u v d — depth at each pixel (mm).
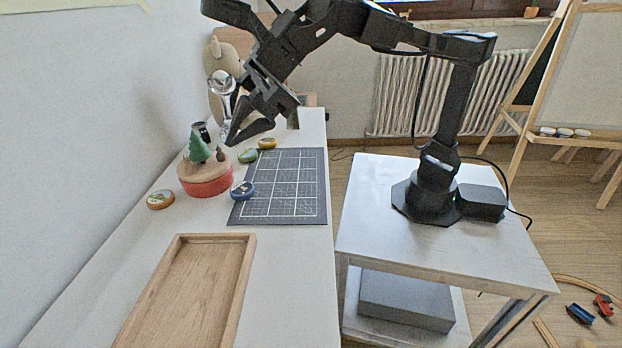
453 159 624
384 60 1698
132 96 519
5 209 307
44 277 349
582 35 1233
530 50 1663
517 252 605
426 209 700
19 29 323
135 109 527
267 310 328
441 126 616
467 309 1075
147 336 301
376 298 872
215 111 680
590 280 1164
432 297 869
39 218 344
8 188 310
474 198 682
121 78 491
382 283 915
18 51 322
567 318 1035
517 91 1609
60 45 375
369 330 883
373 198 775
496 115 1918
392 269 616
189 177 479
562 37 1249
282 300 338
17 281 318
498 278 553
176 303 332
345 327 898
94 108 431
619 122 1335
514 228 664
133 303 340
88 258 416
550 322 1025
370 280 926
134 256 402
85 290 357
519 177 1794
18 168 320
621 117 1324
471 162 1963
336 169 1939
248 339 301
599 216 1477
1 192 303
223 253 394
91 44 426
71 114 390
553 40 1378
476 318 1045
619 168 1415
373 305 869
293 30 286
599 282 1155
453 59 468
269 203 488
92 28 429
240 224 446
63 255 375
